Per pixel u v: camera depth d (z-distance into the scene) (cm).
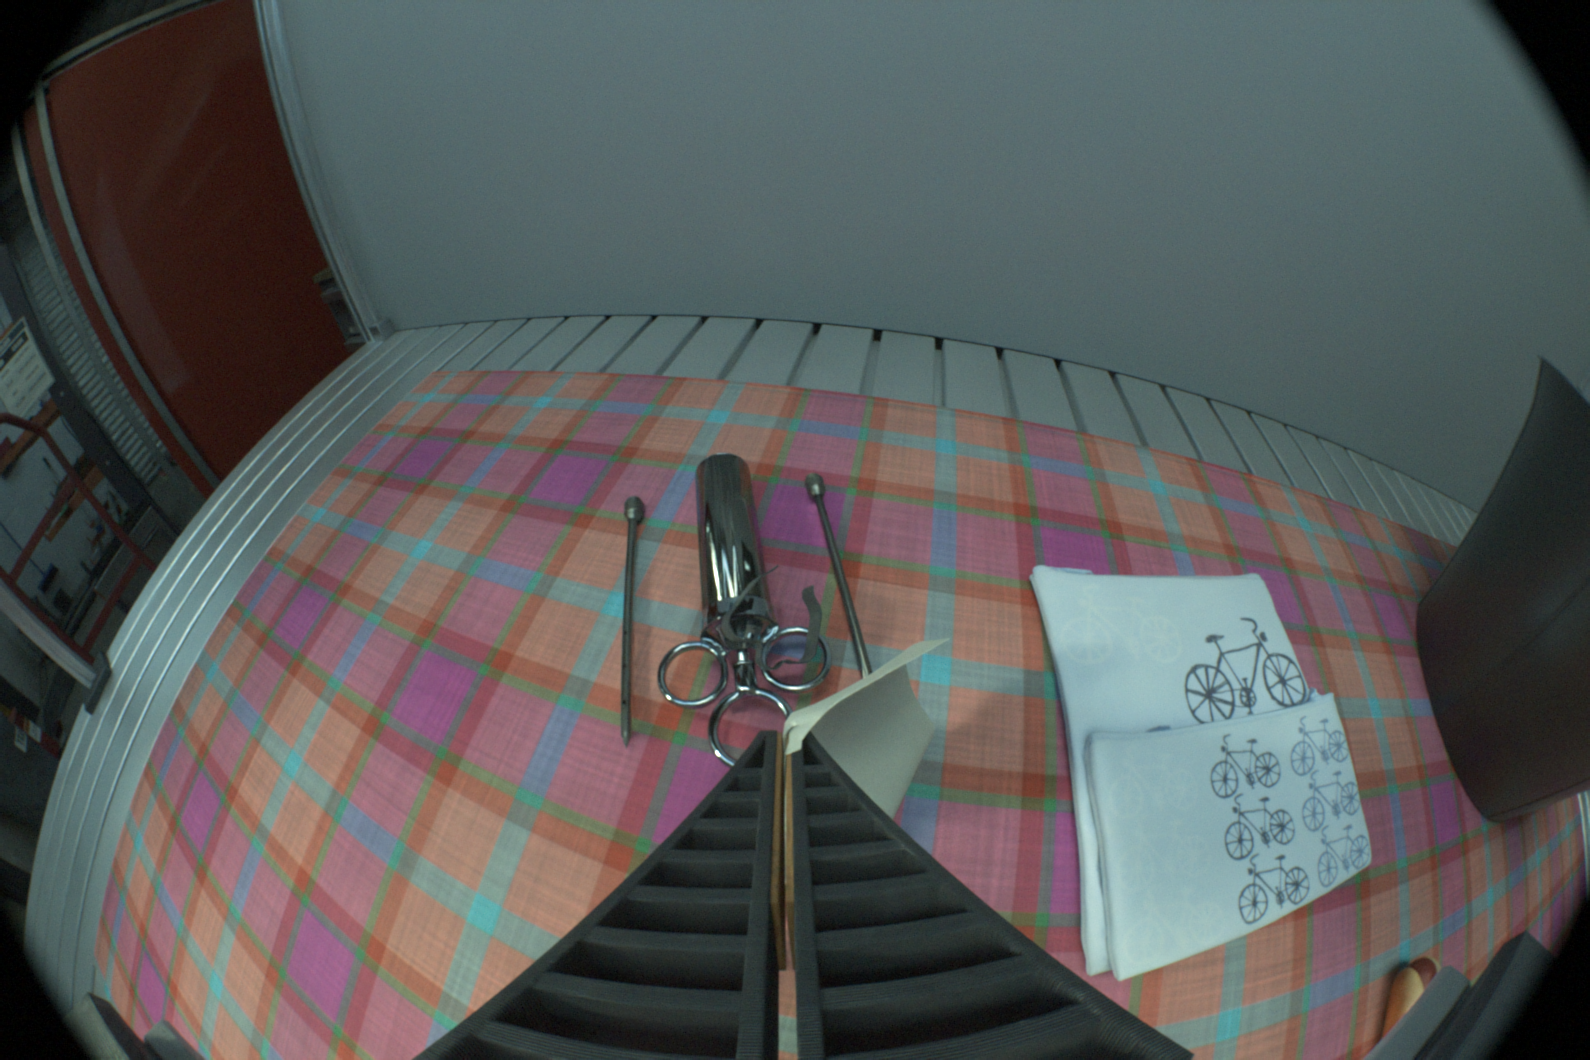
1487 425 19.3
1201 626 20.7
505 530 28.0
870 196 34.3
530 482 30.8
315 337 88.2
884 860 5.9
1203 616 21.0
